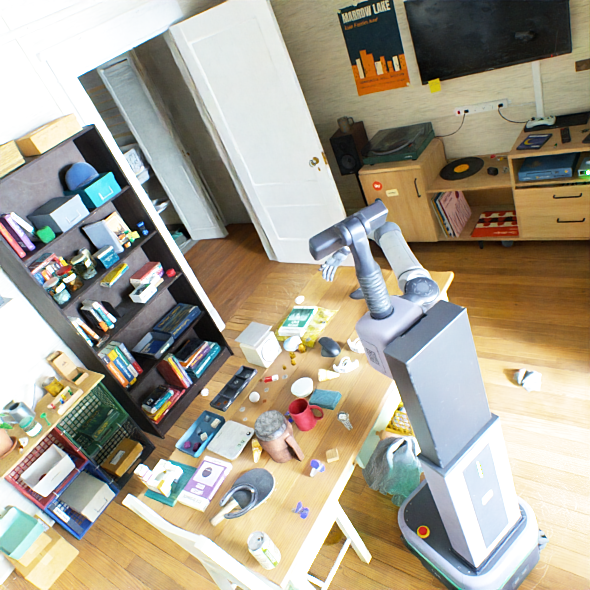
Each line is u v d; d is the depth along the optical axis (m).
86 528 2.911
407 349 1.245
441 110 3.524
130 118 4.927
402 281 1.522
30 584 2.763
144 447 3.289
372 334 1.356
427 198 3.480
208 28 3.282
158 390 3.423
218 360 3.630
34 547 2.658
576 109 3.069
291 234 4.211
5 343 2.803
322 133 4.199
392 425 2.585
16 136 2.768
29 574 2.604
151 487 1.904
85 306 3.016
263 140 3.680
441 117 3.558
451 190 3.346
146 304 3.115
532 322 2.855
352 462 1.719
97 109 5.463
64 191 2.923
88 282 2.864
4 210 2.706
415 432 1.439
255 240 5.126
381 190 3.630
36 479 2.868
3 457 2.597
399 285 1.549
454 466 1.444
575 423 2.287
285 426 1.727
